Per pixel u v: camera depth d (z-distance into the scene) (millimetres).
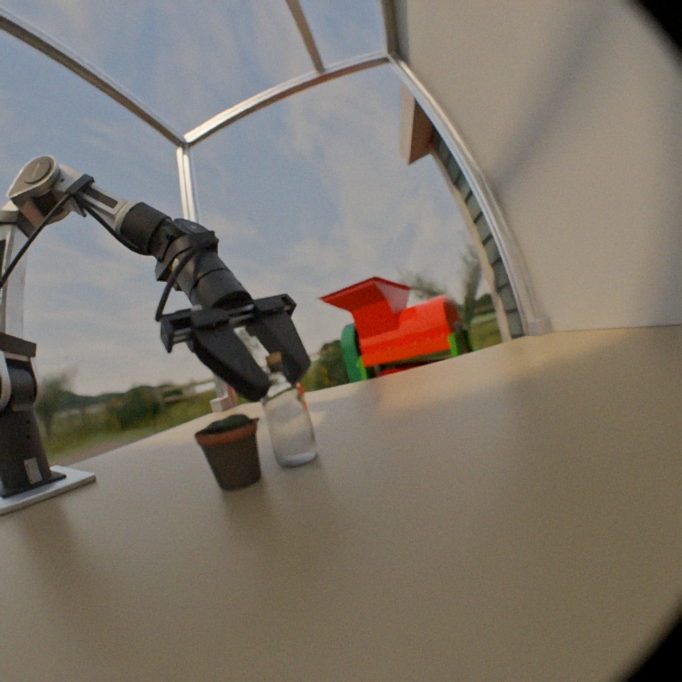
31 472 200
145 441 467
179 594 79
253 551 109
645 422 63
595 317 280
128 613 63
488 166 479
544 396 172
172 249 289
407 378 509
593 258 254
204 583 87
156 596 76
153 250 306
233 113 775
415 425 236
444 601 52
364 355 1998
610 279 226
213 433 215
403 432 229
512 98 273
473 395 260
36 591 61
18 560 80
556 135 225
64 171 259
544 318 437
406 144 1217
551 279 395
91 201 274
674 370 69
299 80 693
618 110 93
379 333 1924
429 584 62
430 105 546
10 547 91
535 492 80
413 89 581
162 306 234
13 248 232
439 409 258
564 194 273
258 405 689
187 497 189
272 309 274
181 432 506
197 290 262
